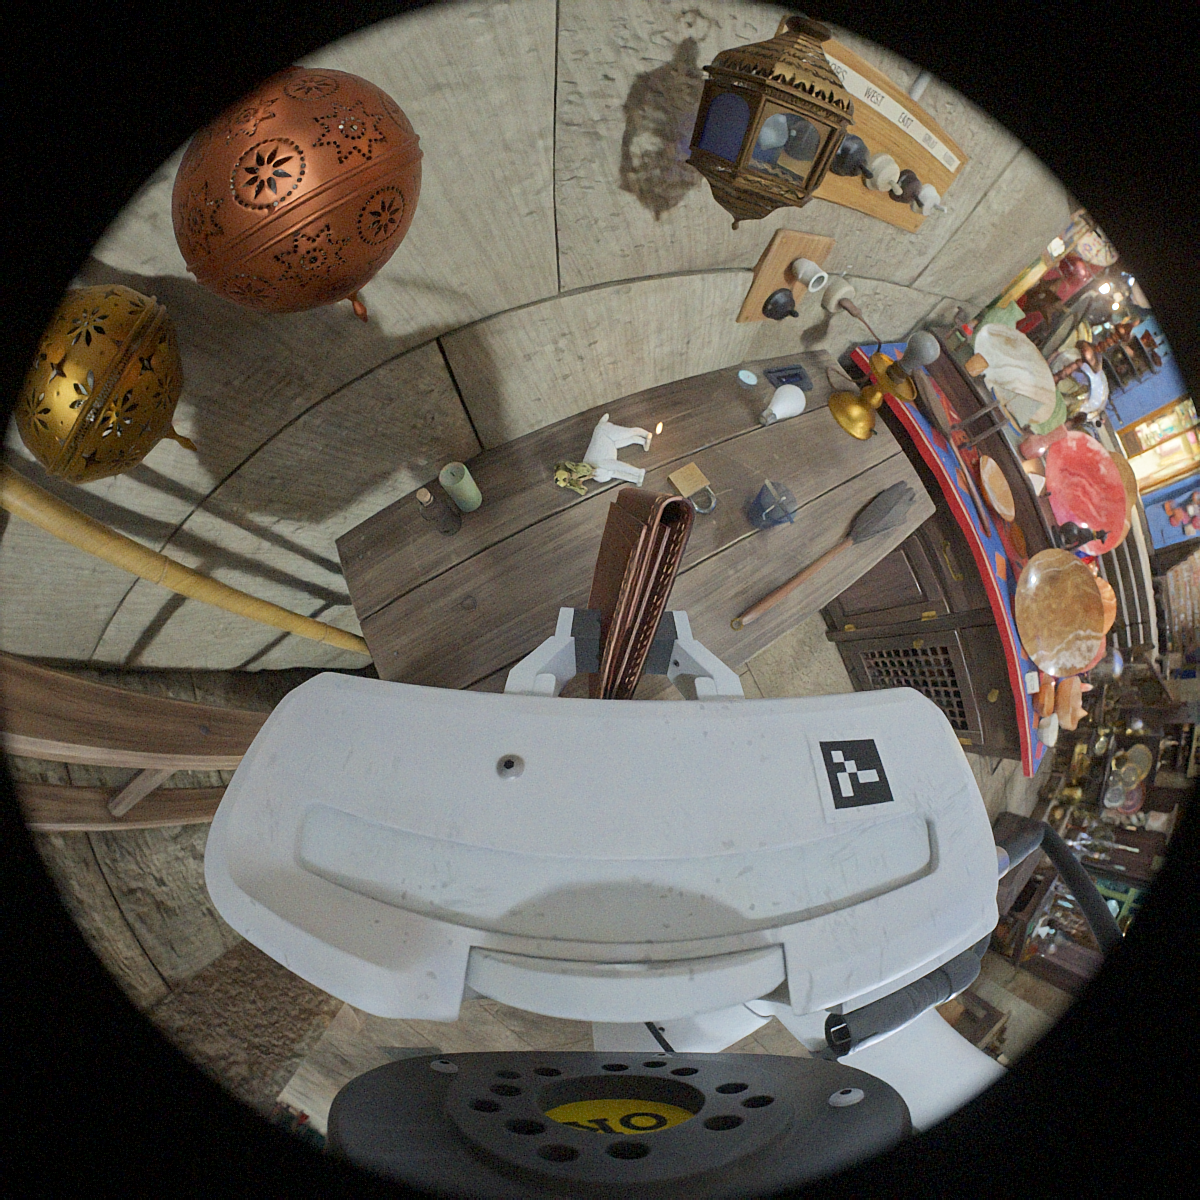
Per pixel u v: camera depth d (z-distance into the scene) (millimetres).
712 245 270
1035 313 555
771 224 243
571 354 378
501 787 62
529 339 326
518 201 165
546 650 105
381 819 53
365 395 278
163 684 334
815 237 262
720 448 514
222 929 191
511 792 62
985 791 1285
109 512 116
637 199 193
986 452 568
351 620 744
